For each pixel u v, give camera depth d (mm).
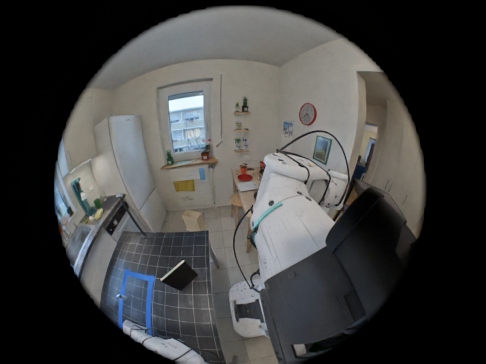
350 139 545
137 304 233
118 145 683
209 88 1183
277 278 71
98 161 608
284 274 68
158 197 1604
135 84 705
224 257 1281
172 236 727
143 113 1023
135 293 288
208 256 627
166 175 1616
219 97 1204
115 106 741
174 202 1907
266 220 120
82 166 430
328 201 238
